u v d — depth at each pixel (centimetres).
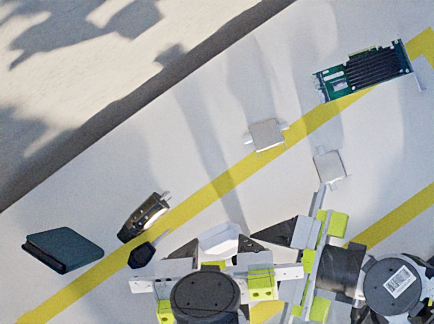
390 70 93.5
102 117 97.8
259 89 95.1
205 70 95.3
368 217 94.0
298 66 95.3
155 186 94.3
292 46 95.4
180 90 95.1
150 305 93.3
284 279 63.8
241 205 94.1
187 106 95.0
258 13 102.3
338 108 94.9
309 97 95.0
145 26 74.5
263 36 95.5
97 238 93.9
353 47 95.4
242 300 62.2
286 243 68.1
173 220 94.0
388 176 94.3
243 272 61.1
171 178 94.4
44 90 71.1
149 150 94.6
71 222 94.0
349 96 95.0
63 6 55.7
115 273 93.6
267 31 95.6
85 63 72.3
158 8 72.0
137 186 94.3
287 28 95.6
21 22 52.9
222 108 94.9
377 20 95.6
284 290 65.9
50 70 67.1
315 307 67.1
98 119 97.3
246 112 94.9
